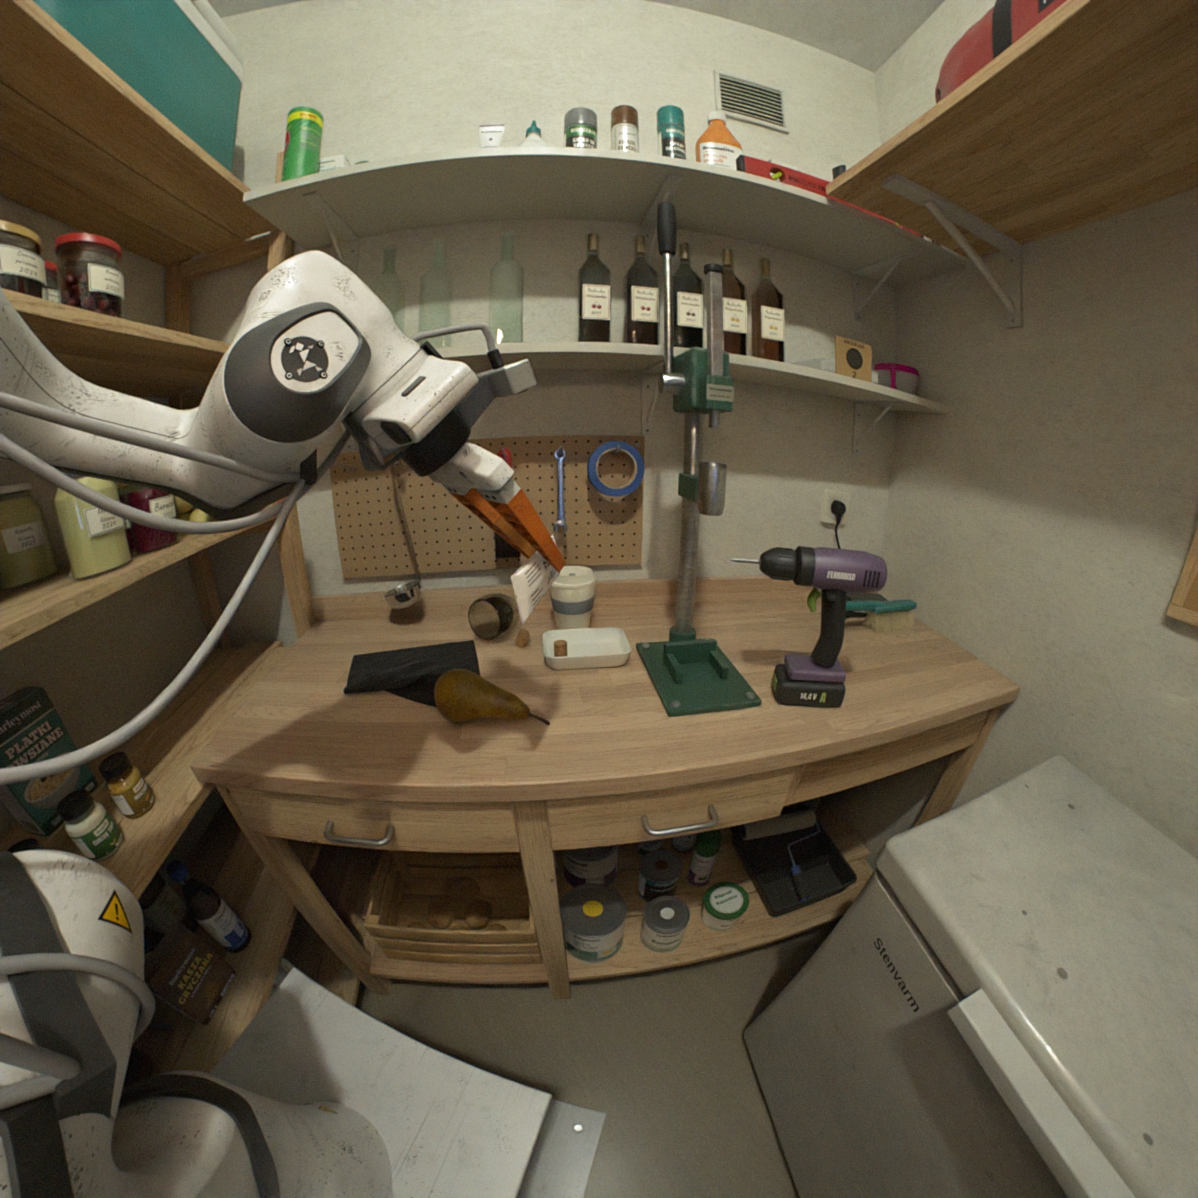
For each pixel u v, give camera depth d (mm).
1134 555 375
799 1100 432
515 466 884
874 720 589
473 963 810
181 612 771
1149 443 325
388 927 721
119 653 557
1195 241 191
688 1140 491
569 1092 607
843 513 994
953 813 421
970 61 225
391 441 295
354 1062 253
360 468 834
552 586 858
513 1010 811
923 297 725
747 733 587
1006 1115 149
